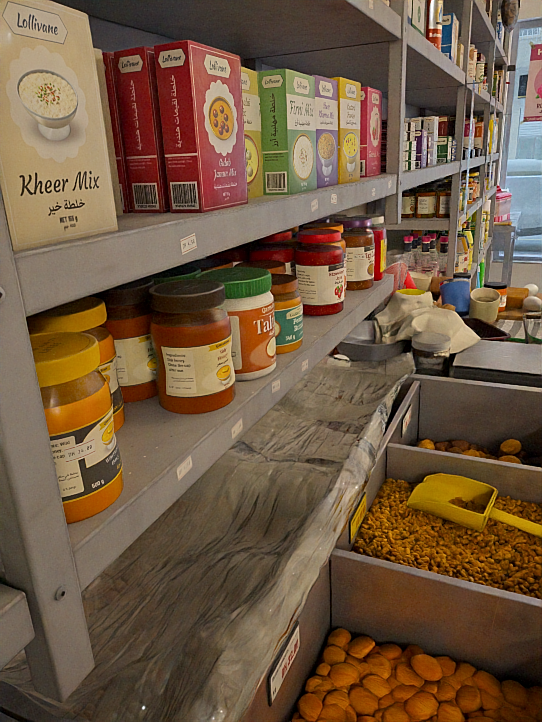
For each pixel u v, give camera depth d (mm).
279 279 704
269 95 612
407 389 1178
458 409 1146
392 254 2493
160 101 457
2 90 289
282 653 550
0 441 300
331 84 738
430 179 1390
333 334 810
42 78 311
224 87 486
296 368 690
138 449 485
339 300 861
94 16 737
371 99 964
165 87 451
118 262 373
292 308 688
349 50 1071
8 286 293
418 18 1153
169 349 526
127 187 502
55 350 375
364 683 619
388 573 649
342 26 865
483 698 593
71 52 328
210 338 526
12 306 297
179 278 628
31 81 305
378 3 845
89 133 348
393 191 1053
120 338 555
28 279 308
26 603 331
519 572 725
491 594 602
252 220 543
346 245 981
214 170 484
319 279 838
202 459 502
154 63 459
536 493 837
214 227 480
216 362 539
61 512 345
